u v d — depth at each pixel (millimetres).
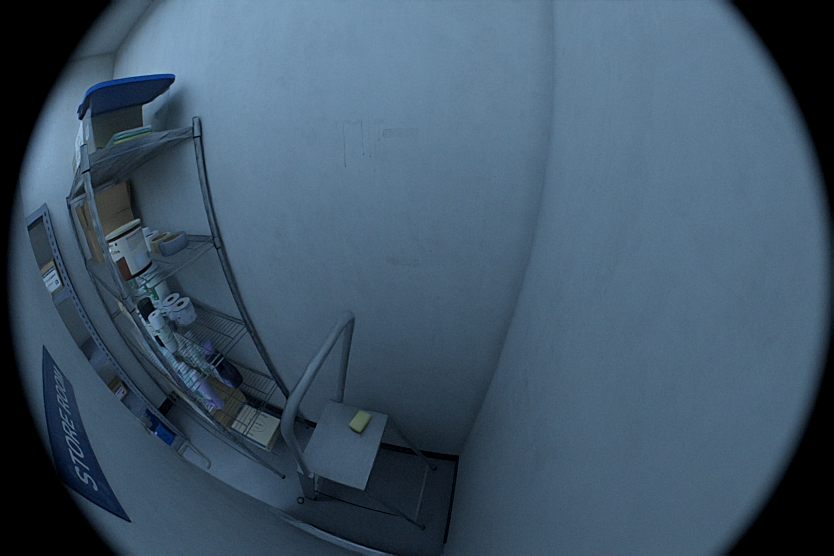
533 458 309
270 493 959
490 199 528
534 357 433
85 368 145
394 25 355
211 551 72
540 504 226
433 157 504
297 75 435
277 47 392
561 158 369
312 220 635
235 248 747
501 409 594
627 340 174
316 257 695
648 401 125
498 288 637
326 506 974
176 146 568
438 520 955
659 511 60
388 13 339
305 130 510
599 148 236
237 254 759
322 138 516
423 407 995
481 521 437
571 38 239
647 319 151
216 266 822
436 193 544
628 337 174
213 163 588
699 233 96
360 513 969
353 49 394
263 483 1004
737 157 51
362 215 603
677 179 114
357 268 686
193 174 620
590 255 270
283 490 1002
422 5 321
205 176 617
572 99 293
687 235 109
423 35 363
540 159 459
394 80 427
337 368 962
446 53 380
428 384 898
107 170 406
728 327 66
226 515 211
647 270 157
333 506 982
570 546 122
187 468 322
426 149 497
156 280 806
